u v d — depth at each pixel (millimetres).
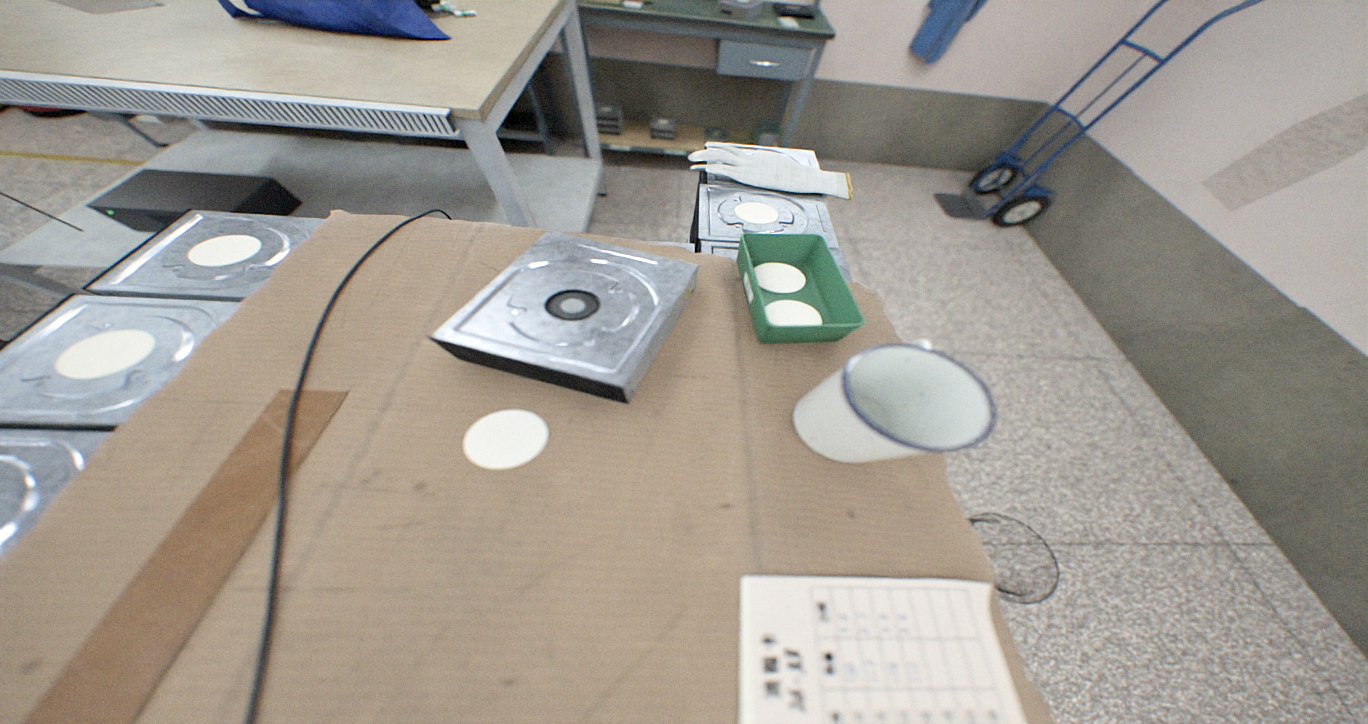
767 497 235
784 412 271
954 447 173
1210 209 1399
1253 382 1268
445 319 292
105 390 243
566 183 1617
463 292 309
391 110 616
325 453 227
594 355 241
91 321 272
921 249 1945
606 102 2074
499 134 1956
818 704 178
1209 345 1376
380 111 621
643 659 185
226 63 650
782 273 348
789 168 472
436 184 1532
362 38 763
